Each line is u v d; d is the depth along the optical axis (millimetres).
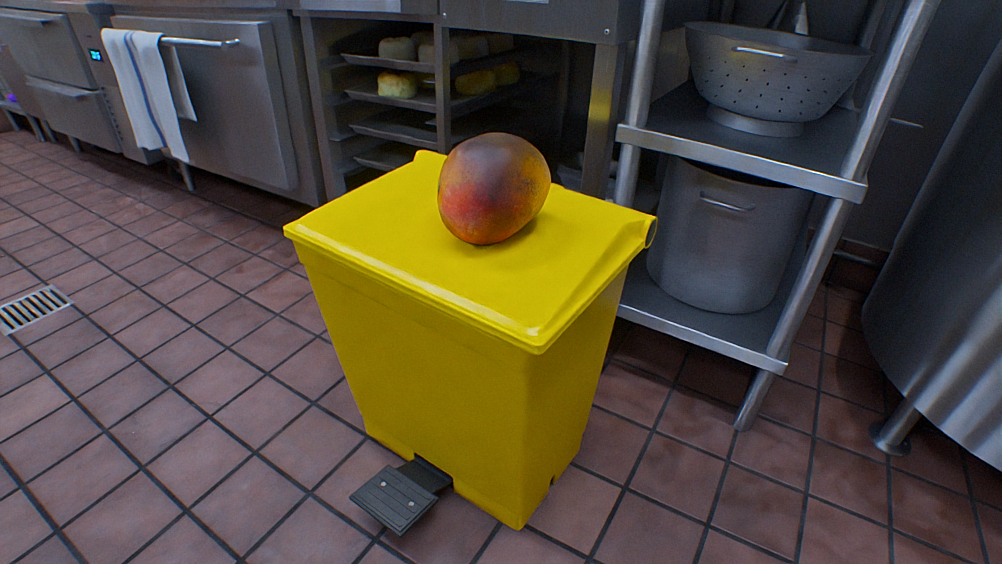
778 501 832
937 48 1010
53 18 1494
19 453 841
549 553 757
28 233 1532
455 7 804
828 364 1127
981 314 679
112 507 768
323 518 786
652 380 1075
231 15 1153
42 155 2168
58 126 1965
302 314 1219
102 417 921
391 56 1122
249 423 936
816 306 1319
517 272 560
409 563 734
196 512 775
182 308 1221
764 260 870
